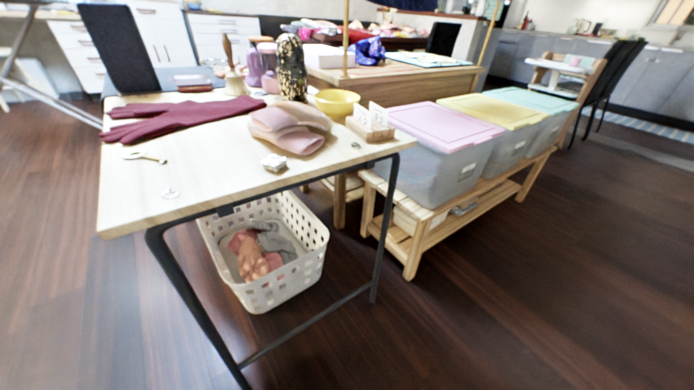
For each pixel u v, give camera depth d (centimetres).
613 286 119.6
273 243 109.6
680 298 117.0
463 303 106.4
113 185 37.5
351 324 95.7
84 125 214.3
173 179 39.9
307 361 84.6
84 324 88.6
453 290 111.1
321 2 384.5
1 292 95.3
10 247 111.6
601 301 112.4
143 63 68.9
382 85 104.5
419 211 89.8
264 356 84.8
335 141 55.9
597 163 231.8
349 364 84.8
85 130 207.0
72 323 88.5
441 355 89.3
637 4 379.4
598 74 201.6
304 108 51.5
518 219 155.6
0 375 75.4
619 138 293.0
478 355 90.2
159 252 37.3
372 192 115.7
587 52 395.2
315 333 92.0
